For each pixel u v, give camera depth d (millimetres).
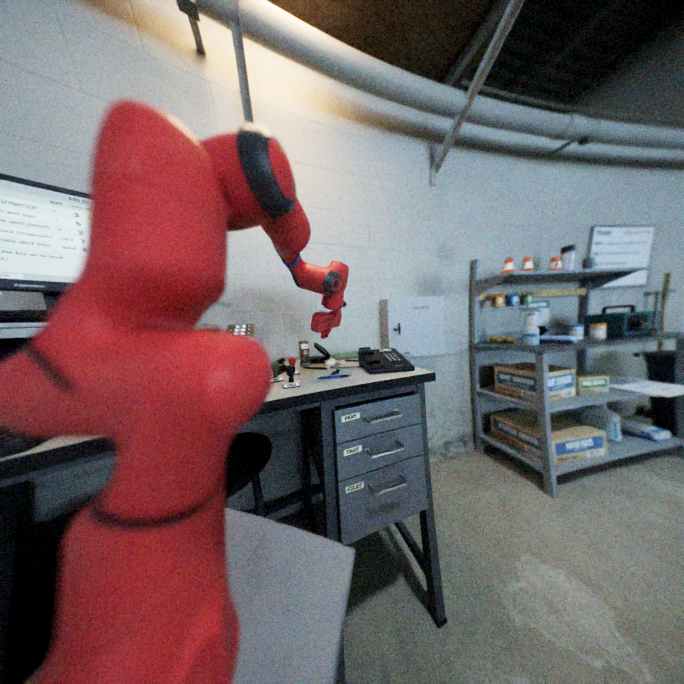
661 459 1756
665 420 1934
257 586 336
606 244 2093
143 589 206
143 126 229
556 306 1987
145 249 208
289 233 475
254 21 925
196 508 225
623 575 1052
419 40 1215
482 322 1724
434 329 1448
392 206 1387
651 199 2237
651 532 1236
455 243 1582
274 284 1159
